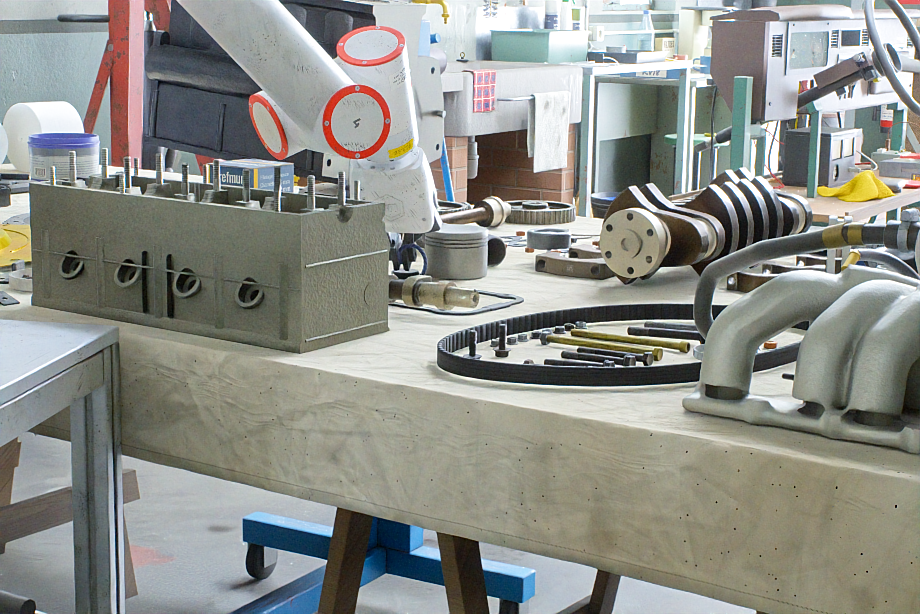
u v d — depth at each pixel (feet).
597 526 4.616
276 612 9.067
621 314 6.039
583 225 8.533
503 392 4.974
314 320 5.484
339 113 5.705
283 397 5.243
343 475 5.133
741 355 4.709
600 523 4.611
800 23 15.351
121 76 14.063
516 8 22.721
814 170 15.746
